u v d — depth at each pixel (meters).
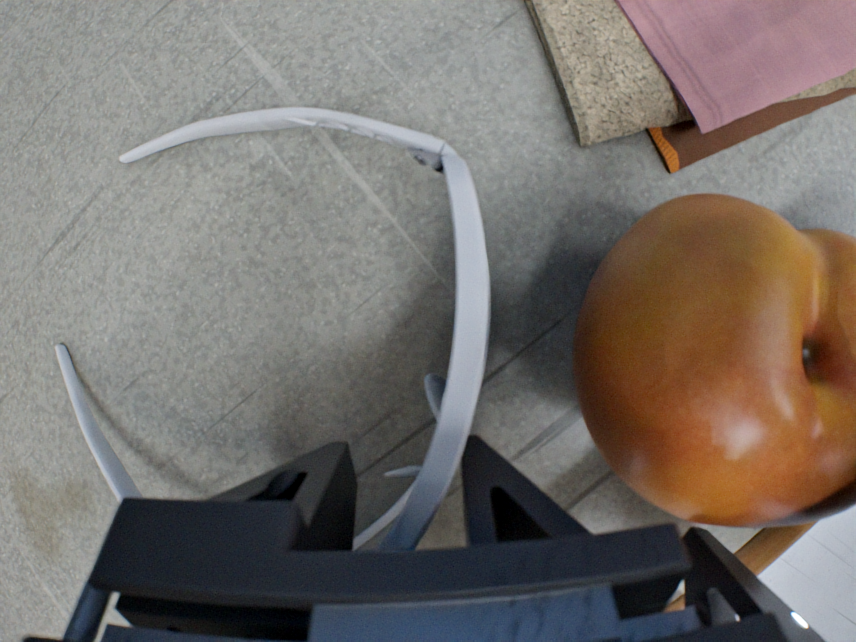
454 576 0.064
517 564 0.065
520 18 0.164
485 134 0.165
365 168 0.169
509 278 0.163
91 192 0.182
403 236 0.167
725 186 0.155
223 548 0.069
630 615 0.070
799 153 0.152
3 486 0.188
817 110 0.150
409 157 0.167
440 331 0.166
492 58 0.165
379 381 0.168
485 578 0.064
